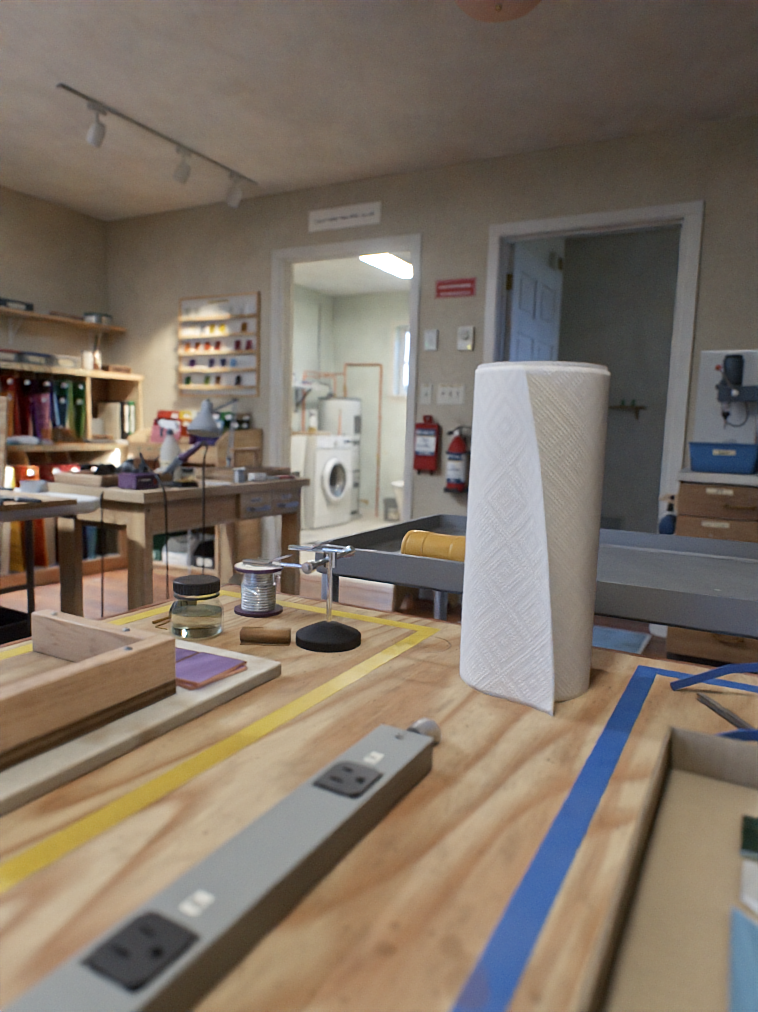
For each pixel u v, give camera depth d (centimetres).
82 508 224.7
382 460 770.1
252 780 44.0
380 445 769.6
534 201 361.3
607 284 510.9
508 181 366.7
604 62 271.5
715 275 324.7
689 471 286.4
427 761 45.1
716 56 264.8
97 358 477.3
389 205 400.8
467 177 377.2
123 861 35.5
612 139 340.5
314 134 347.0
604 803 42.5
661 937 29.1
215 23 252.9
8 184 435.9
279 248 439.9
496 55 268.8
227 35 260.5
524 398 52.5
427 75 285.6
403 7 239.9
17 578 404.8
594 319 517.6
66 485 253.6
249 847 33.4
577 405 55.2
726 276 322.6
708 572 100.3
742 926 29.3
